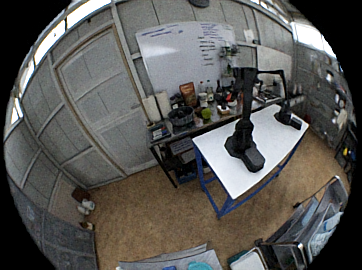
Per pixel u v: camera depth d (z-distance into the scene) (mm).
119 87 968
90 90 830
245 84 354
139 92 1022
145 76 976
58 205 765
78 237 625
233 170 495
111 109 1082
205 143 683
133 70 858
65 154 1106
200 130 1540
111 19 411
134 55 764
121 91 1004
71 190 1232
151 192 1477
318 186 586
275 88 1105
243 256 471
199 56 924
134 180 1703
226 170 506
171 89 1095
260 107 1019
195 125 919
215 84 1185
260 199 1000
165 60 878
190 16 615
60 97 669
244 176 452
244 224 857
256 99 1057
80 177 1484
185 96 1113
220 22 688
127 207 1334
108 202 1429
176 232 991
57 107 679
